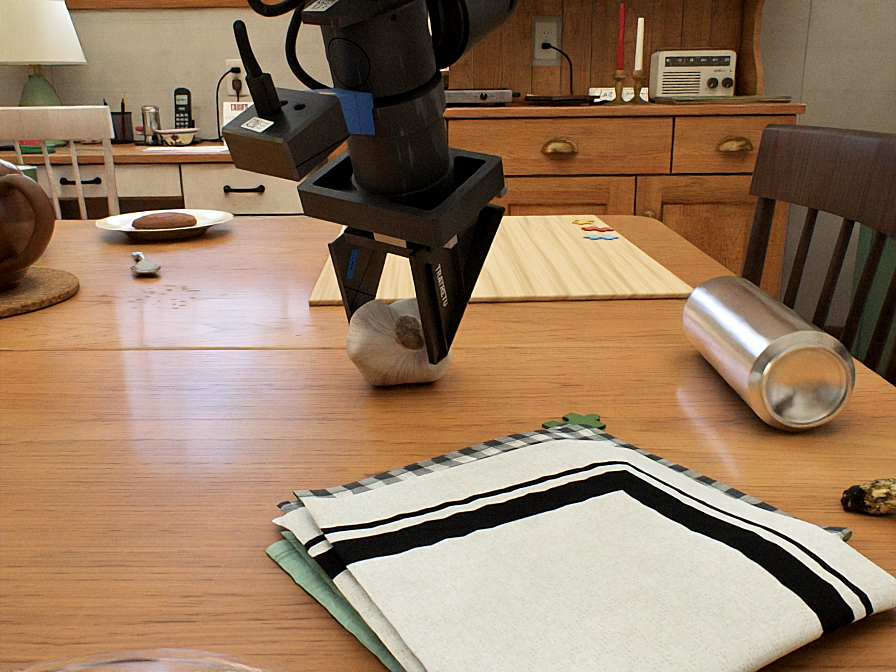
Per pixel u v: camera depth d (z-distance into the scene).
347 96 0.413
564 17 2.642
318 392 0.525
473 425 0.472
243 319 0.689
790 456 0.429
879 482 0.368
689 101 2.302
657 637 0.266
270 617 0.305
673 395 0.513
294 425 0.475
